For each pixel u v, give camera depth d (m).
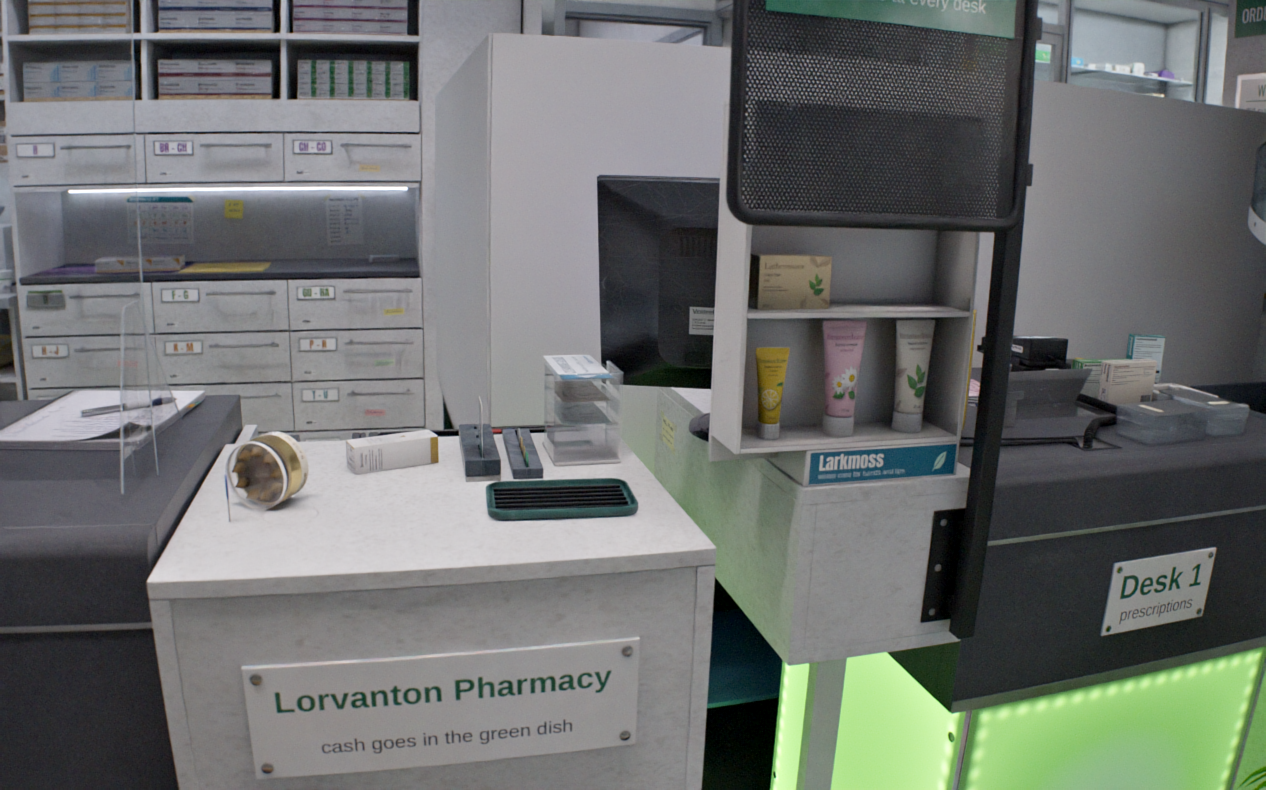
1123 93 1.848
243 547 0.897
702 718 0.984
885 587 1.093
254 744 0.862
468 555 0.905
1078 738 1.256
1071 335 1.935
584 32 7.729
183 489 0.993
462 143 1.931
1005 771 1.231
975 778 1.219
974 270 1.039
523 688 0.920
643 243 1.192
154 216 3.510
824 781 1.231
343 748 0.886
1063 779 1.268
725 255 1.023
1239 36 2.205
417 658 0.885
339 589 0.853
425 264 3.335
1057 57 3.795
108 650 0.842
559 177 1.568
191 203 3.537
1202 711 1.321
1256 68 2.167
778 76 0.875
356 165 3.199
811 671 1.201
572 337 1.633
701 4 4.510
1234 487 1.219
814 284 1.019
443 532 0.961
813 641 1.084
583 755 0.960
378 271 3.298
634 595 0.934
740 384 0.995
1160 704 1.289
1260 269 2.065
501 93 1.512
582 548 0.932
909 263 1.105
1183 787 1.353
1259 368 2.208
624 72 1.559
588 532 0.975
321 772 0.885
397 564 0.876
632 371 1.292
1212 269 2.018
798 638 1.078
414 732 0.901
